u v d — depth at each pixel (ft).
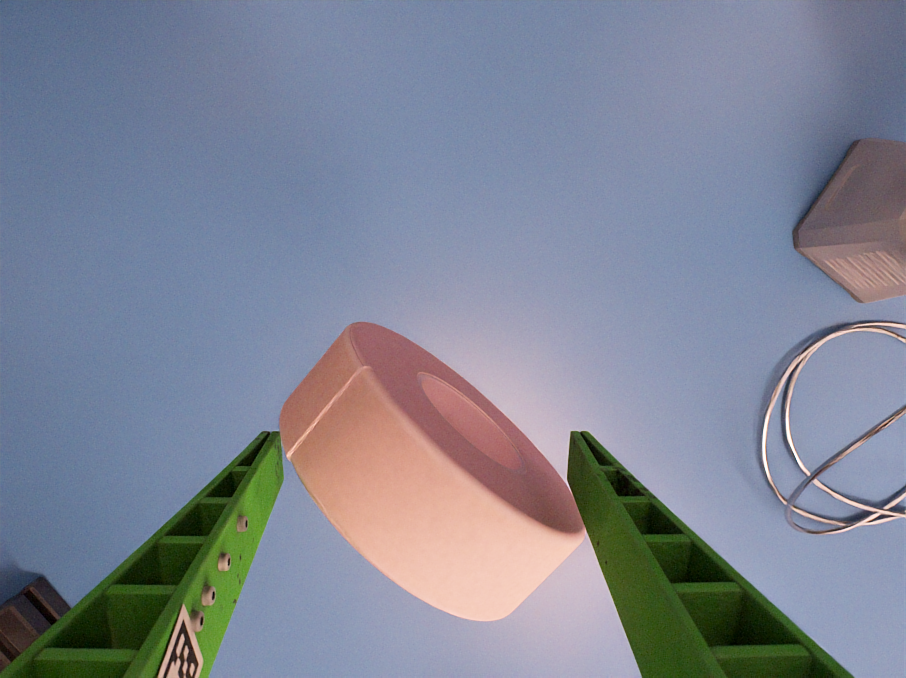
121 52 1.221
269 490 0.424
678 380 1.428
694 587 0.282
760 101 1.380
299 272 1.307
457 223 1.333
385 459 0.373
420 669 1.434
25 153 1.221
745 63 1.366
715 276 1.412
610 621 1.475
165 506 1.328
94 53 1.216
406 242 1.325
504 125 1.322
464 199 1.329
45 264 1.248
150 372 1.295
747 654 0.241
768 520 1.494
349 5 1.261
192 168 1.261
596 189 1.359
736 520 1.484
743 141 1.385
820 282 1.443
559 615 1.458
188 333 1.295
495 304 1.361
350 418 0.389
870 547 1.536
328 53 1.266
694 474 1.458
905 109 1.421
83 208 1.245
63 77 1.214
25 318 1.255
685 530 0.327
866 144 1.369
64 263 1.252
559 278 1.371
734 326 1.430
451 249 1.338
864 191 1.296
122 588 0.278
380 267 1.325
